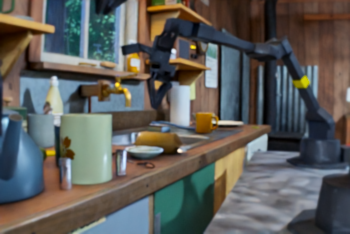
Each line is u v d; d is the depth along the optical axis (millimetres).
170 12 1862
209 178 1151
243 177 868
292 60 966
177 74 2280
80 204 486
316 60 3980
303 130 4062
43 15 1175
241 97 3805
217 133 1572
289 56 955
